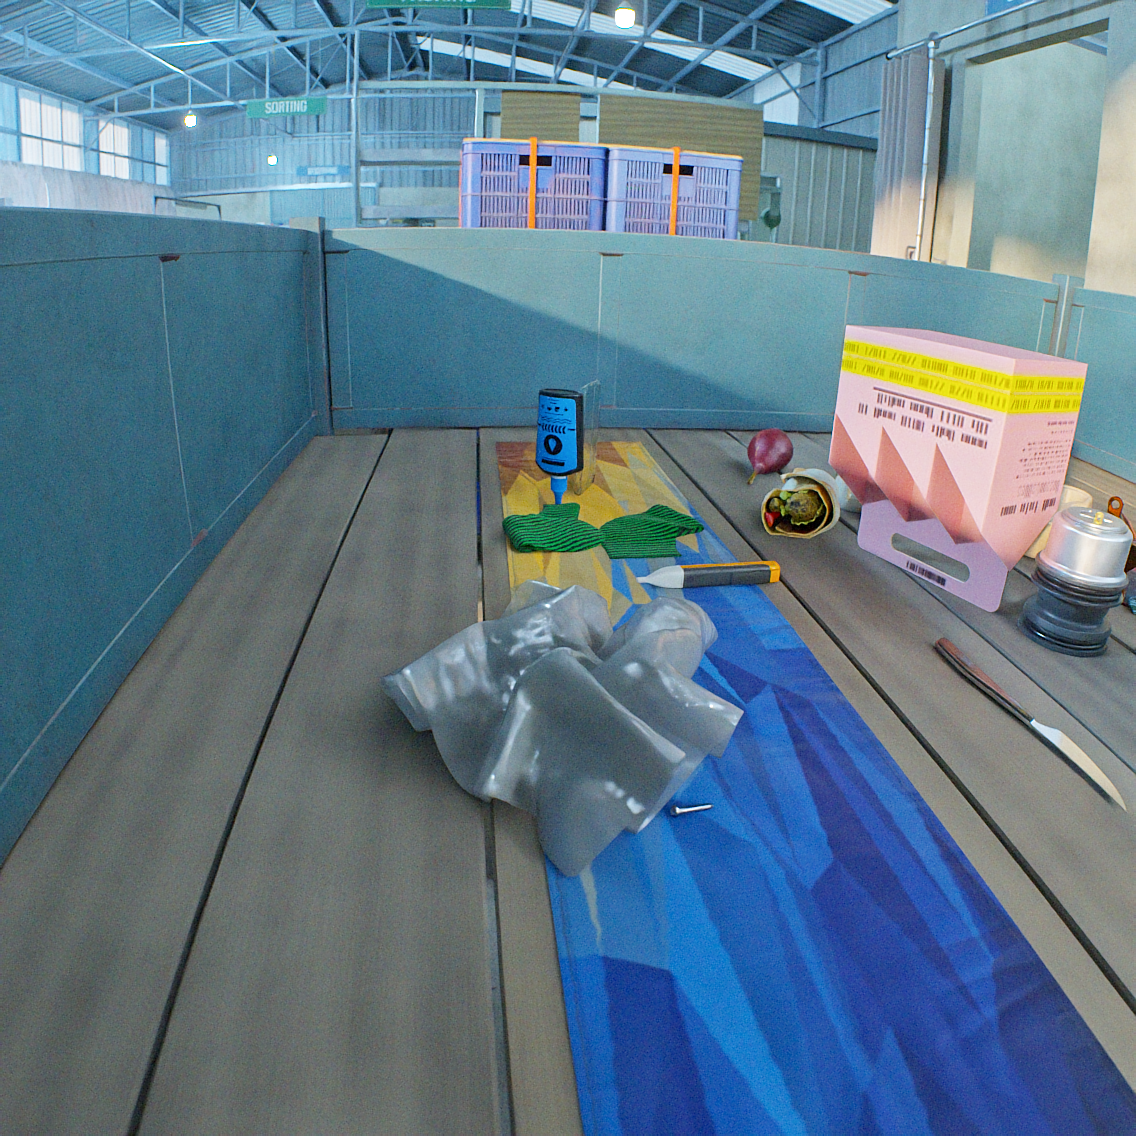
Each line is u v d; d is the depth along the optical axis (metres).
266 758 0.454
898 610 0.691
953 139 2.927
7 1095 0.224
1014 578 0.774
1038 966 0.313
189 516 0.658
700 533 0.859
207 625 0.610
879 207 3.292
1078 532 0.587
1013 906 0.353
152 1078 0.248
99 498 0.481
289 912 0.342
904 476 0.744
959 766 0.470
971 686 0.565
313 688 0.532
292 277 1.030
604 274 1.223
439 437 1.241
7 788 0.347
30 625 0.387
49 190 10.290
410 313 1.204
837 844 0.403
